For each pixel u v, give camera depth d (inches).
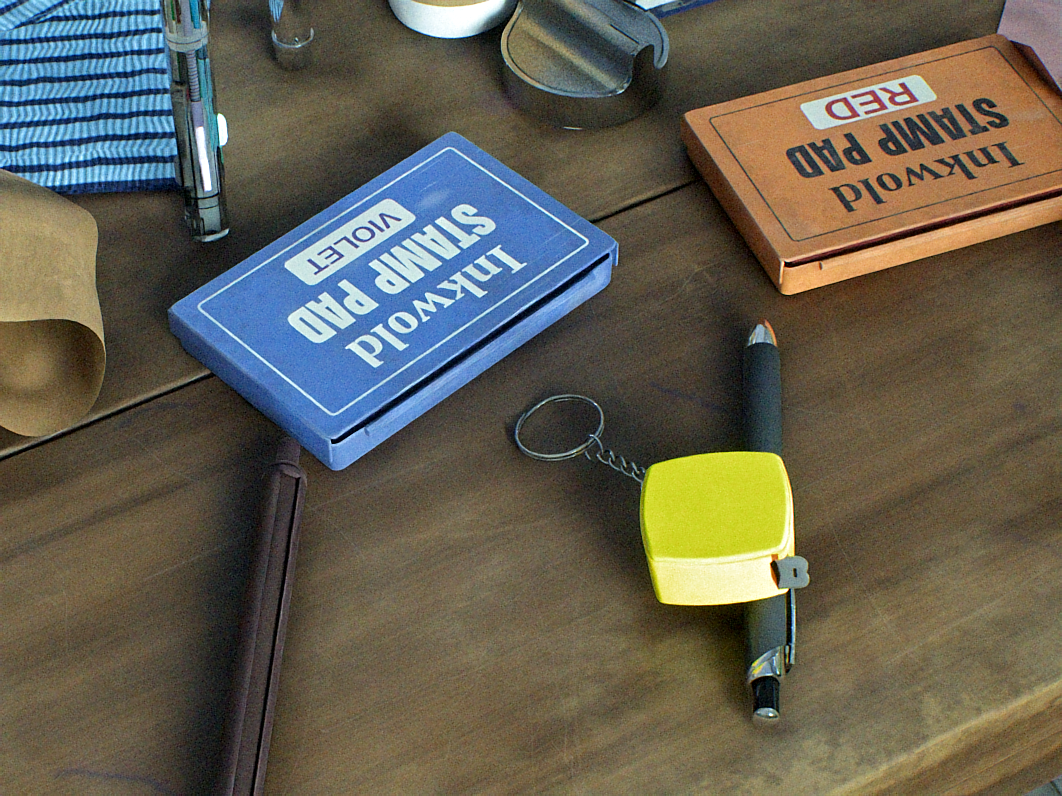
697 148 27.88
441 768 22.56
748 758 22.46
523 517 24.68
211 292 26.35
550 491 24.91
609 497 24.81
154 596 24.18
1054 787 48.15
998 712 22.72
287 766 22.66
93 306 25.44
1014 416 25.32
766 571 22.92
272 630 23.31
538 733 22.78
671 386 25.87
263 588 23.61
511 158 28.62
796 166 27.34
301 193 28.36
